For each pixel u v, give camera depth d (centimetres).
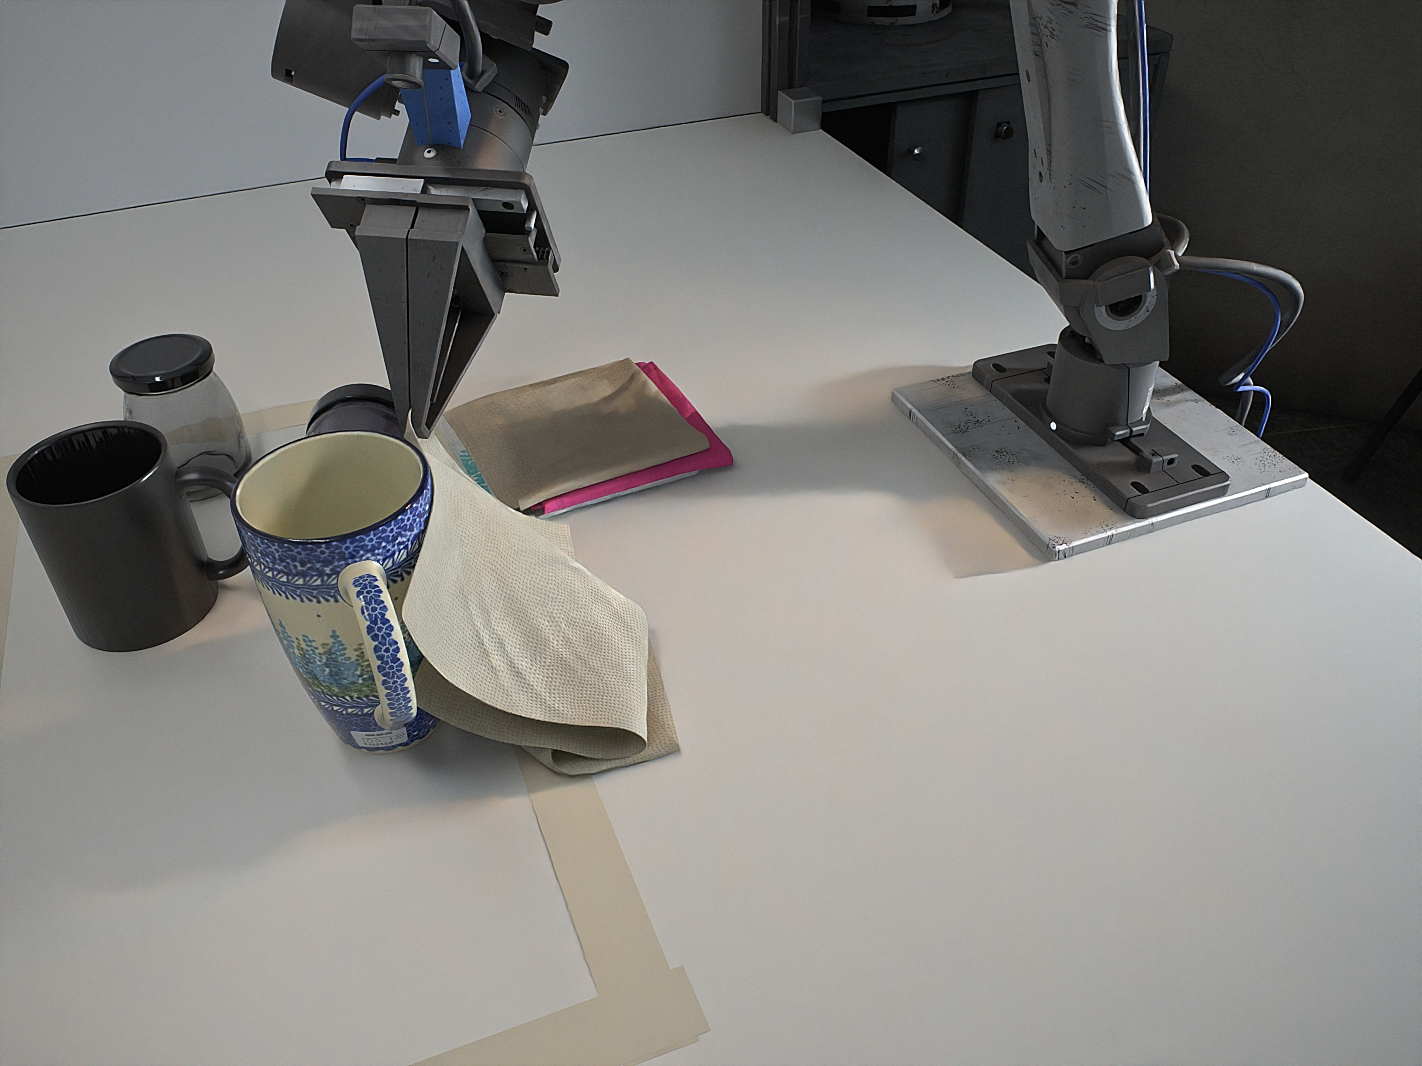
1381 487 207.8
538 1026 46.0
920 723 58.6
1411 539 195.9
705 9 122.4
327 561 47.8
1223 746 57.2
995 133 159.3
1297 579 67.1
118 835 53.5
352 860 52.3
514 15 58.8
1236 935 48.9
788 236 104.9
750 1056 45.0
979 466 74.3
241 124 111.5
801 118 125.2
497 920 49.9
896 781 55.7
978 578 67.4
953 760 56.7
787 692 60.4
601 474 72.0
